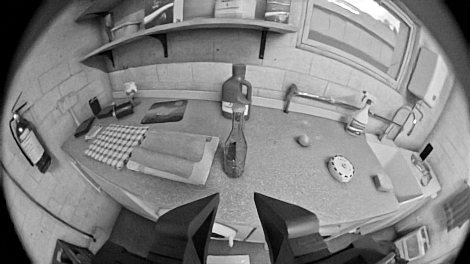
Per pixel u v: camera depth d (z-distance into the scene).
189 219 0.064
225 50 0.596
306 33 0.518
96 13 0.262
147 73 0.692
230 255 0.848
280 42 0.539
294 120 0.691
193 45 0.583
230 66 0.652
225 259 0.810
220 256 0.825
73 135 0.440
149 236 0.838
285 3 0.339
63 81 0.294
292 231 0.058
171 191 0.352
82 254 0.261
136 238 0.783
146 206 0.628
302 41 0.551
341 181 0.414
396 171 0.663
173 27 0.342
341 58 0.558
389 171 0.742
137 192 0.325
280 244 0.080
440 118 0.405
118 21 0.419
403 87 0.489
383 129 0.733
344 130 0.680
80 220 0.421
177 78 0.715
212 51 0.603
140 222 0.909
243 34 0.534
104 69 0.623
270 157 0.487
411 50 0.311
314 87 0.664
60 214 0.251
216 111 0.690
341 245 0.856
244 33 0.531
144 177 0.369
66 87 0.333
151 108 0.678
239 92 0.577
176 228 0.056
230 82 0.534
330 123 0.717
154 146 0.438
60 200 0.288
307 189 0.394
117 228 0.781
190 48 0.594
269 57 0.598
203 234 0.087
